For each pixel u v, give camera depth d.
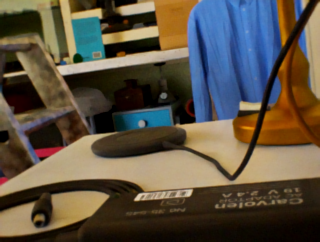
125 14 2.540
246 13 1.908
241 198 0.192
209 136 0.474
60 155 0.492
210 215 0.180
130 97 2.608
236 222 0.175
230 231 0.175
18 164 1.202
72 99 1.571
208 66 1.981
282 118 0.392
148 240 0.182
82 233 0.188
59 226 0.281
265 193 0.194
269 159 0.357
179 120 2.527
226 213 0.179
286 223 0.171
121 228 0.185
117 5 2.564
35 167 0.453
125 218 0.190
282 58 0.258
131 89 2.601
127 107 2.620
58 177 0.400
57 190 0.350
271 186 0.201
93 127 2.402
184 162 0.387
